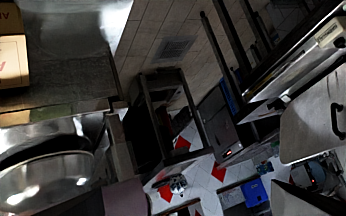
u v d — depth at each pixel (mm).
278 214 95
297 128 1384
